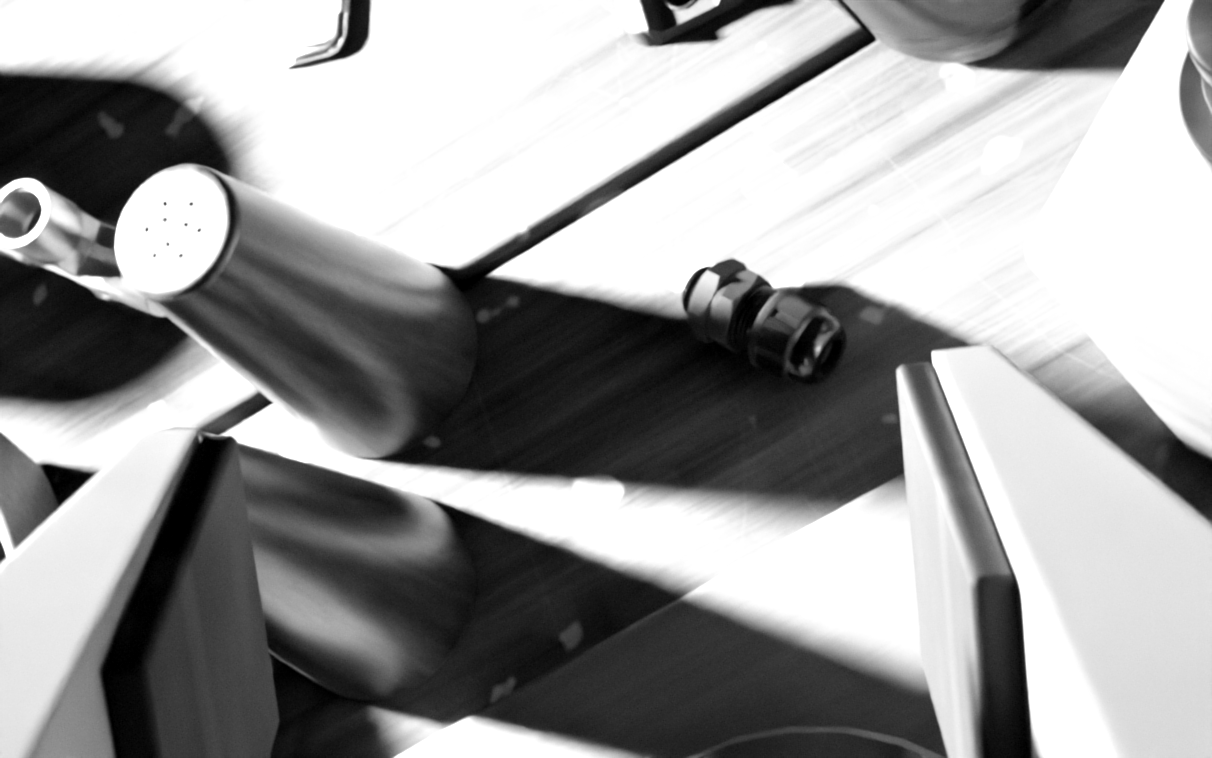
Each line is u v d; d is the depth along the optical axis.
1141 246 0.475
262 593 0.596
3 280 0.736
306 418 0.655
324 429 0.660
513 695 0.622
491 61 0.694
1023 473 0.129
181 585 0.132
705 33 0.672
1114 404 0.604
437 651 0.646
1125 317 0.480
